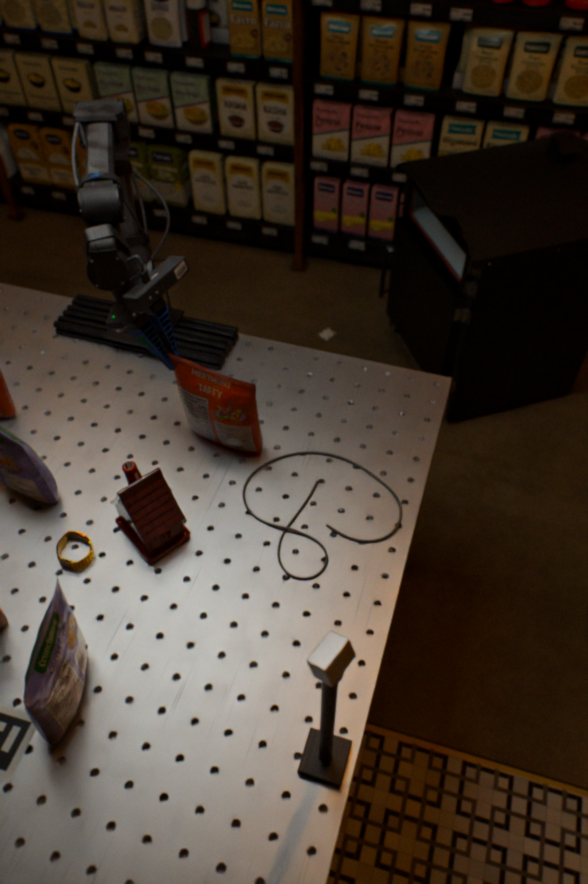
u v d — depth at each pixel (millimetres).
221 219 2849
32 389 1408
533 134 2614
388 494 1234
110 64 2544
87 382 1420
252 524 1195
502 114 2227
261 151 2562
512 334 2042
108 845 887
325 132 2468
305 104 2586
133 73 2519
